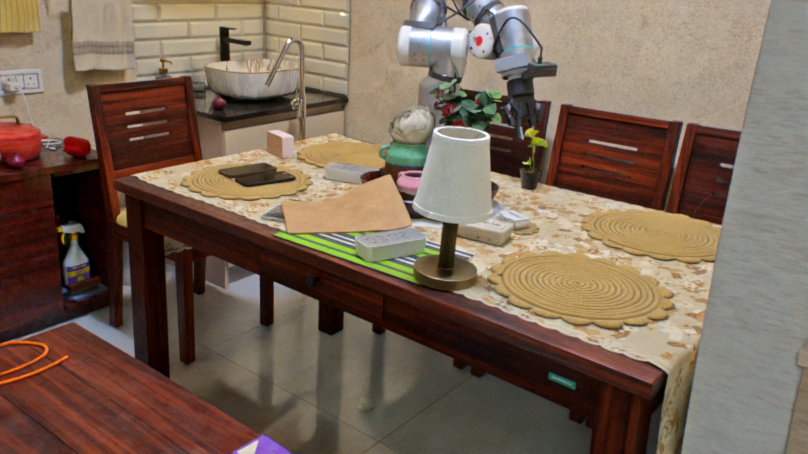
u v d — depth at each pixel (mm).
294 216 1815
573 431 2356
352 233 1751
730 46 2411
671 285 1555
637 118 2506
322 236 1724
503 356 1397
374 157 2399
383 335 2875
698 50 2471
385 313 1568
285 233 1732
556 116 2829
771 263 1160
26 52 2887
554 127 2843
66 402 1613
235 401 2425
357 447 2226
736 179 1164
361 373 2610
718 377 1249
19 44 2863
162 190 2009
